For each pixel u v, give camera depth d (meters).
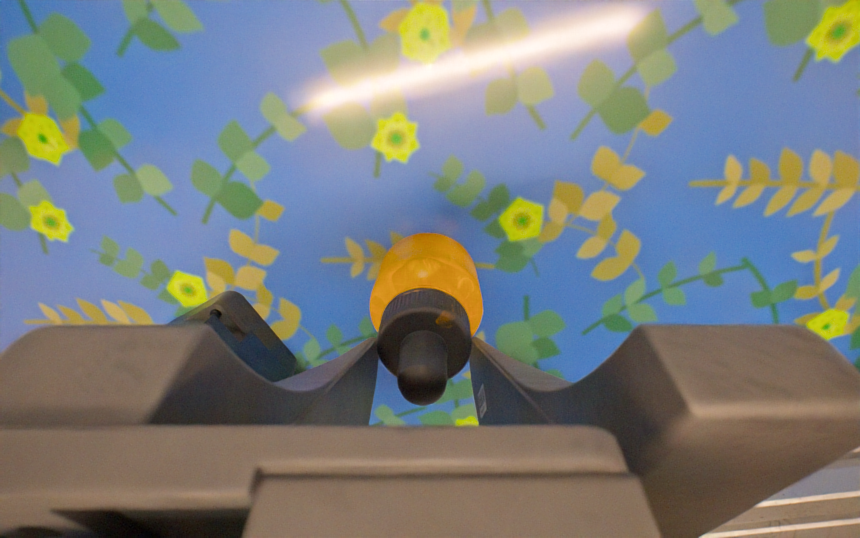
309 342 0.218
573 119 0.165
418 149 0.172
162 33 0.156
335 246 0.193
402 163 0.175
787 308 0.201
